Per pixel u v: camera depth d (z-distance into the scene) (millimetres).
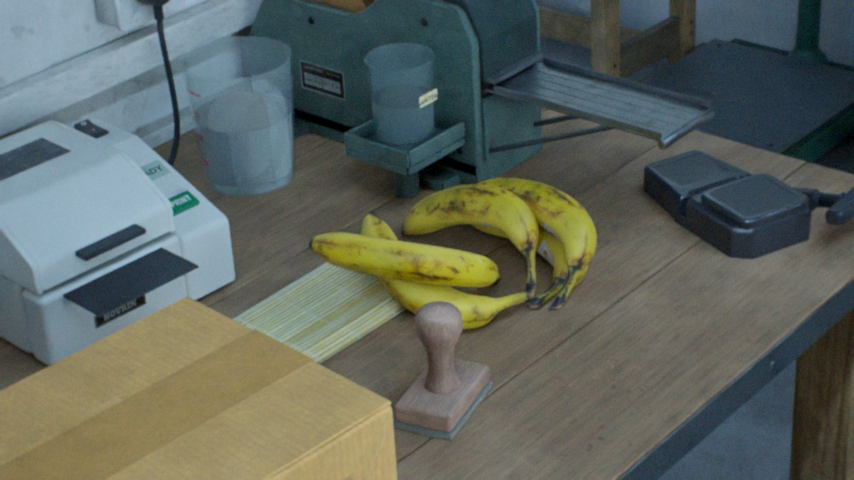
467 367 1528
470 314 1610
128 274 1597
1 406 1286
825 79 3948
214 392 1286
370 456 1266
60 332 1582
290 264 1757
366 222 1693
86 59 1882
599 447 1454
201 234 1672
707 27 4338
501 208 1678
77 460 1220
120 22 1873
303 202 1875
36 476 1206
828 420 1888
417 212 1757
